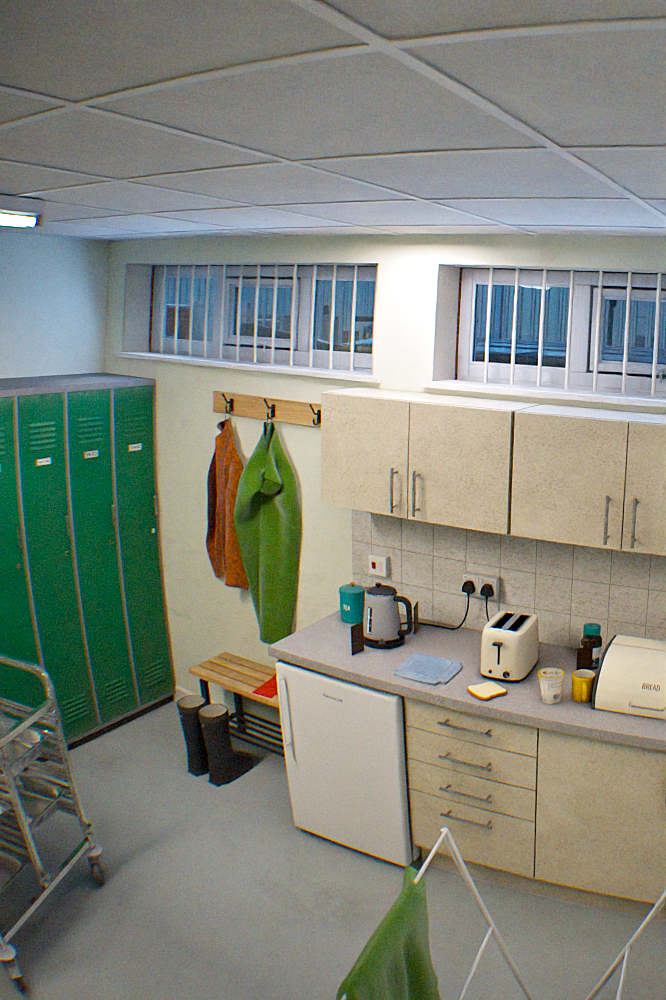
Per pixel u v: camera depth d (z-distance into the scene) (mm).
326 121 1249
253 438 3467
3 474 2706
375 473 2933
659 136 1304
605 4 734
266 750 3417
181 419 3605
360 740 2640
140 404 3543
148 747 3180
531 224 2710
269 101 1106
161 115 1151
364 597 3137
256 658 3530
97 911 1928
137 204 2266
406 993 931
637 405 2954
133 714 3408
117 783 2798
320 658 2710
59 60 812
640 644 2671
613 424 2667
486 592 3075
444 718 2577
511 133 1333
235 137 1351
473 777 2556
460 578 3182
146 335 3895
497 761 2526
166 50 831
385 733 2606
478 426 2805
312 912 2284
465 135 1357
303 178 1833
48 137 1236
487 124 1270
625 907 2480
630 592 2981
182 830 2598
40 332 3320
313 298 3510
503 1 733
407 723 2622
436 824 2613
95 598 3209
